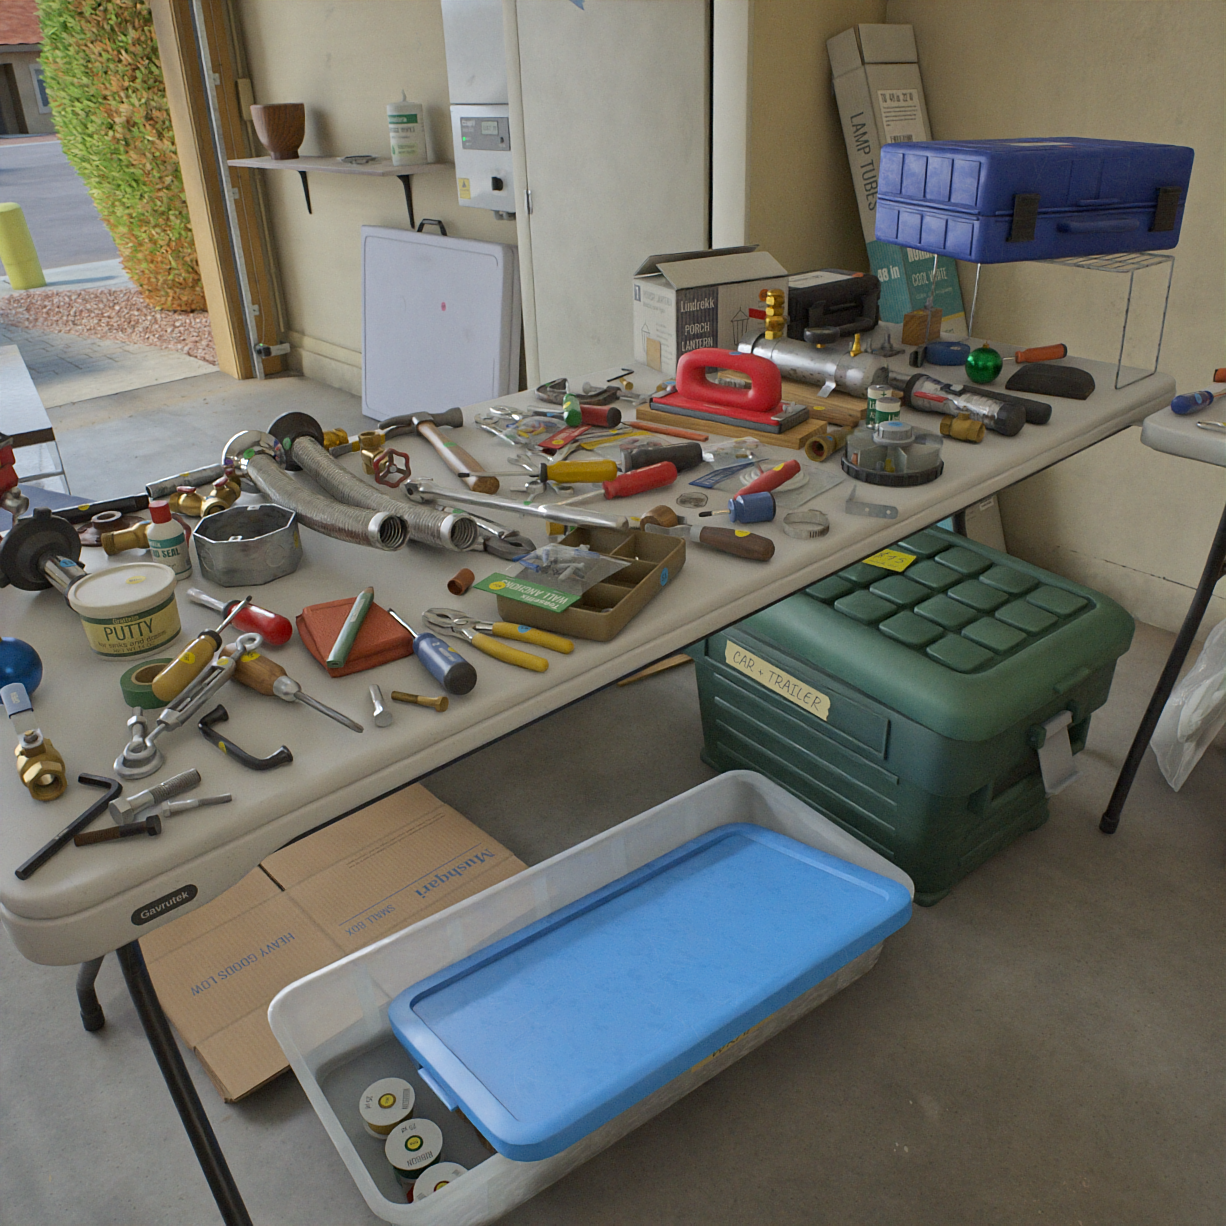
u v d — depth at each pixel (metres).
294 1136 1.352
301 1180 1.296
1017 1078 1.398
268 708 0.899
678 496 1.308
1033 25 2.232
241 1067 1.419
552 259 2.926
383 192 3.870
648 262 1.788
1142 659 2.358
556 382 1.724
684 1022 1.295
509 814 1.938
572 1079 1.231
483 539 1.171
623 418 1.601
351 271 4.240
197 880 0.757
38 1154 1.331
